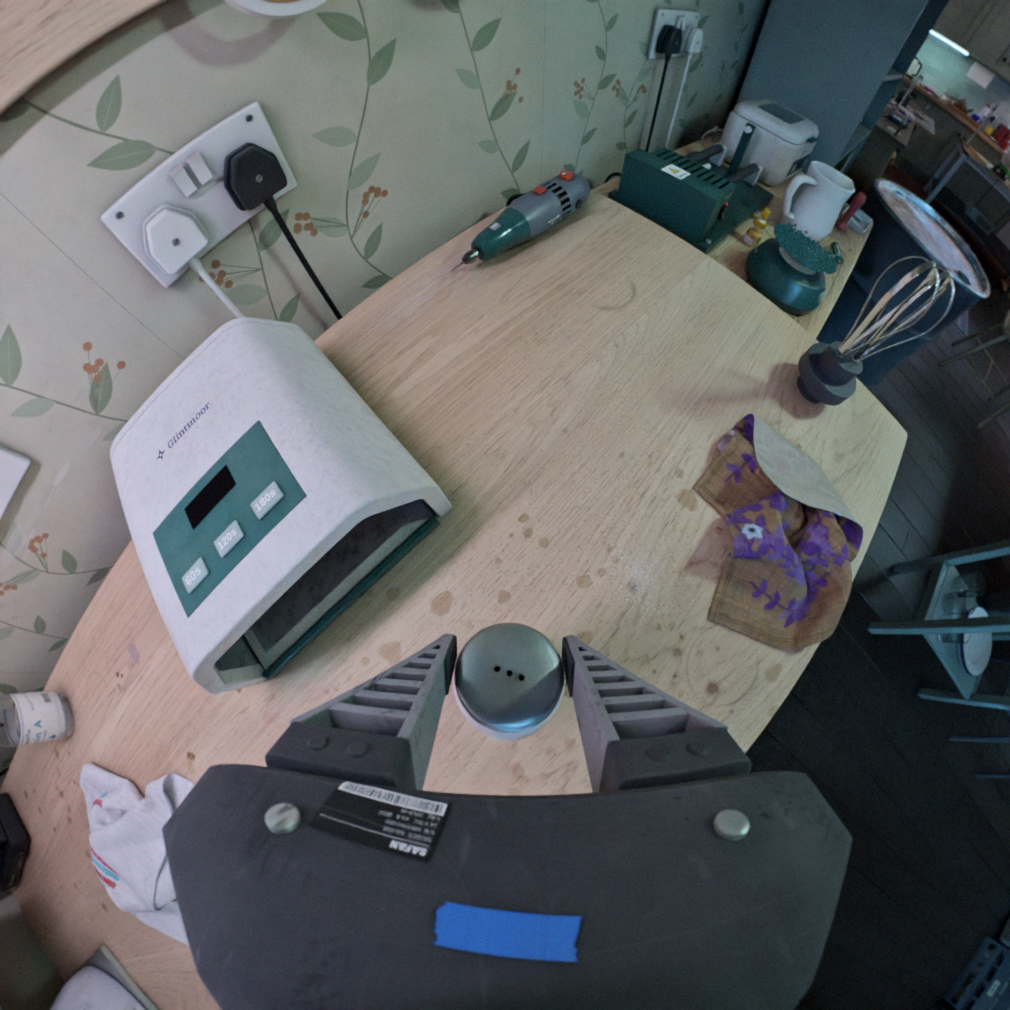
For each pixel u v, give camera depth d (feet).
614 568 0.903
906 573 3.270
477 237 1.071
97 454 0.815
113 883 0.514
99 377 0.698
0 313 0.358
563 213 1.153
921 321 2.131
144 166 0.453
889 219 1.825
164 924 0.555
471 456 0.991
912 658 2.982
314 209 0.908
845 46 0.887
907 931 1.722
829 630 0.764
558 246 1.205
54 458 0.678
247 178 0.627
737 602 0.860
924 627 2.350
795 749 2.869
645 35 0.990
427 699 0.300
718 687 0.811
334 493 0.596
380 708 0.273
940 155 4.947
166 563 0.567
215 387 0.670
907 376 4.030
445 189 1.197
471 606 0.889
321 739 0.219
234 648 0.782
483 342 1.090
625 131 1.535
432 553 0.926
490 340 1.091
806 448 0.972
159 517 0.595
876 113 1.906
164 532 0.584
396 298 1.157
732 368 1.050
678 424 1.001
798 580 0.792
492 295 1.143
